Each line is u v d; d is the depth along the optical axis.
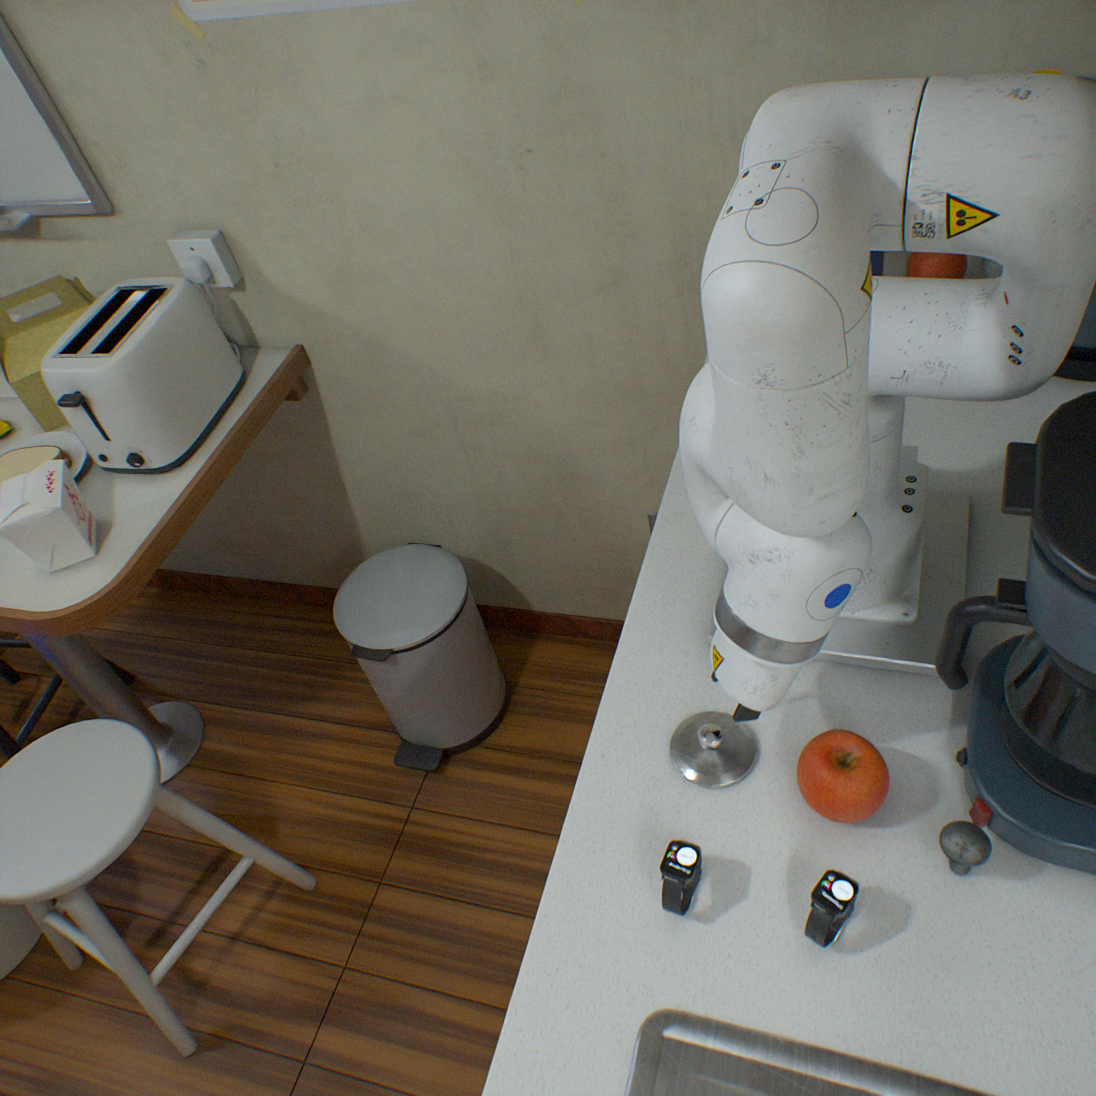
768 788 0.729
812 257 0.419
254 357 1.649
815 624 0.616
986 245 0.460
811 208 0.425
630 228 1.293
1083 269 0.477
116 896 1.821
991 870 0.657
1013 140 0.427
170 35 1.287
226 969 1.678
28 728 1.942
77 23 1.316
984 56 1.027
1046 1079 0.572
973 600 0.619
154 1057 1.599
